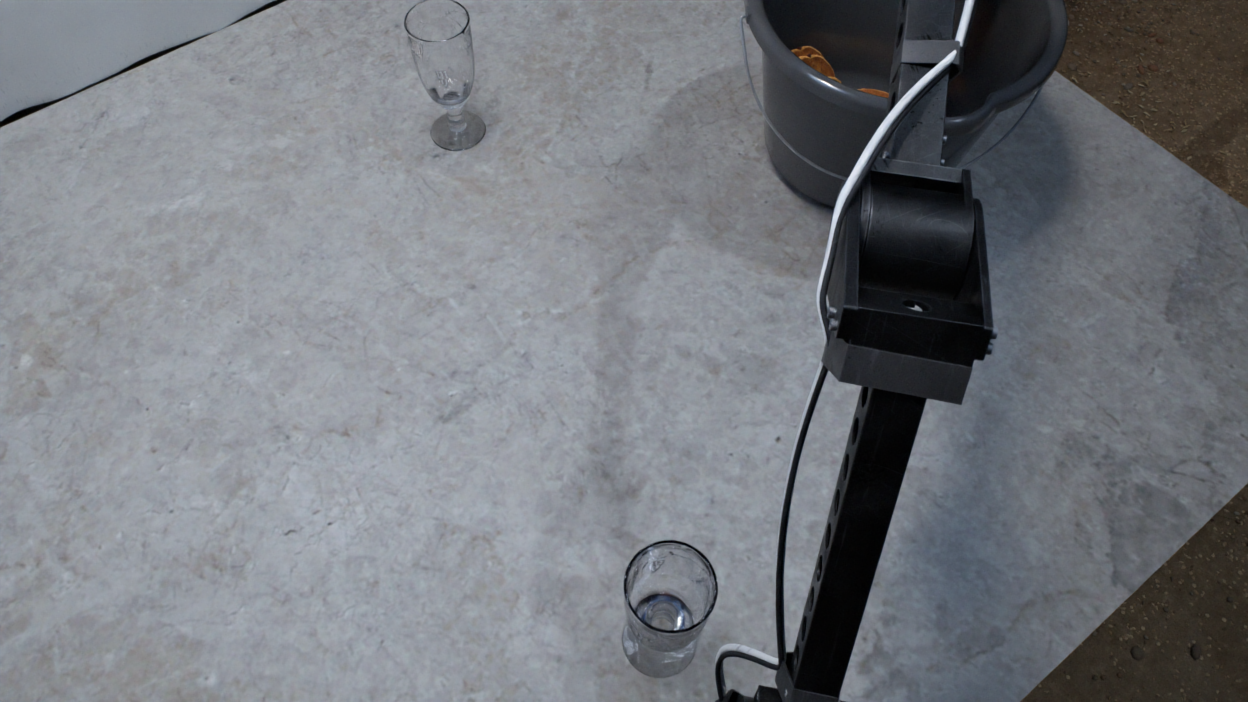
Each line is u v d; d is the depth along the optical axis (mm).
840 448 1004
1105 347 1070
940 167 593
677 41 1324
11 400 1028
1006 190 1188
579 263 1127
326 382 1042
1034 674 886
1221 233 1155
